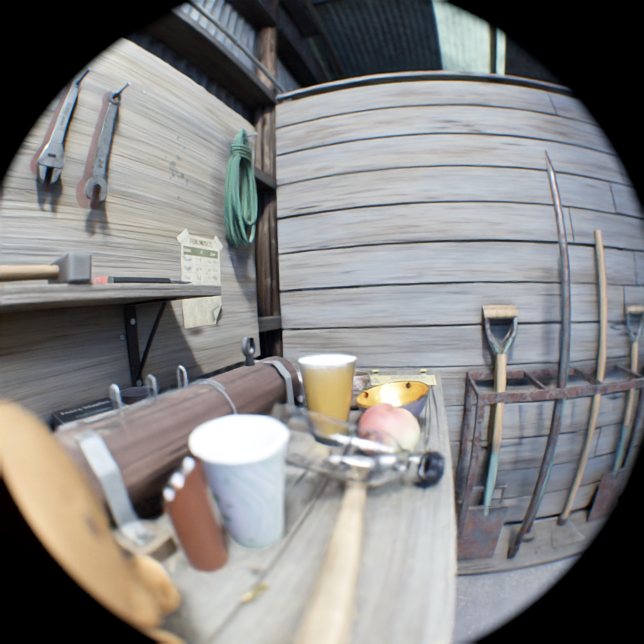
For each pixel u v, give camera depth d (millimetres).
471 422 1107
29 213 321
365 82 1121
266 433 275
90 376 475
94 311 491
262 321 1186
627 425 757
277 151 1272
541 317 978
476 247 1047
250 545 231
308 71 1763
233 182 836
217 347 884
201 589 170
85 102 365
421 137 1061
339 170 1191
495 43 1596
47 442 82
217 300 886
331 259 1240
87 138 405
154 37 597
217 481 213
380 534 246
